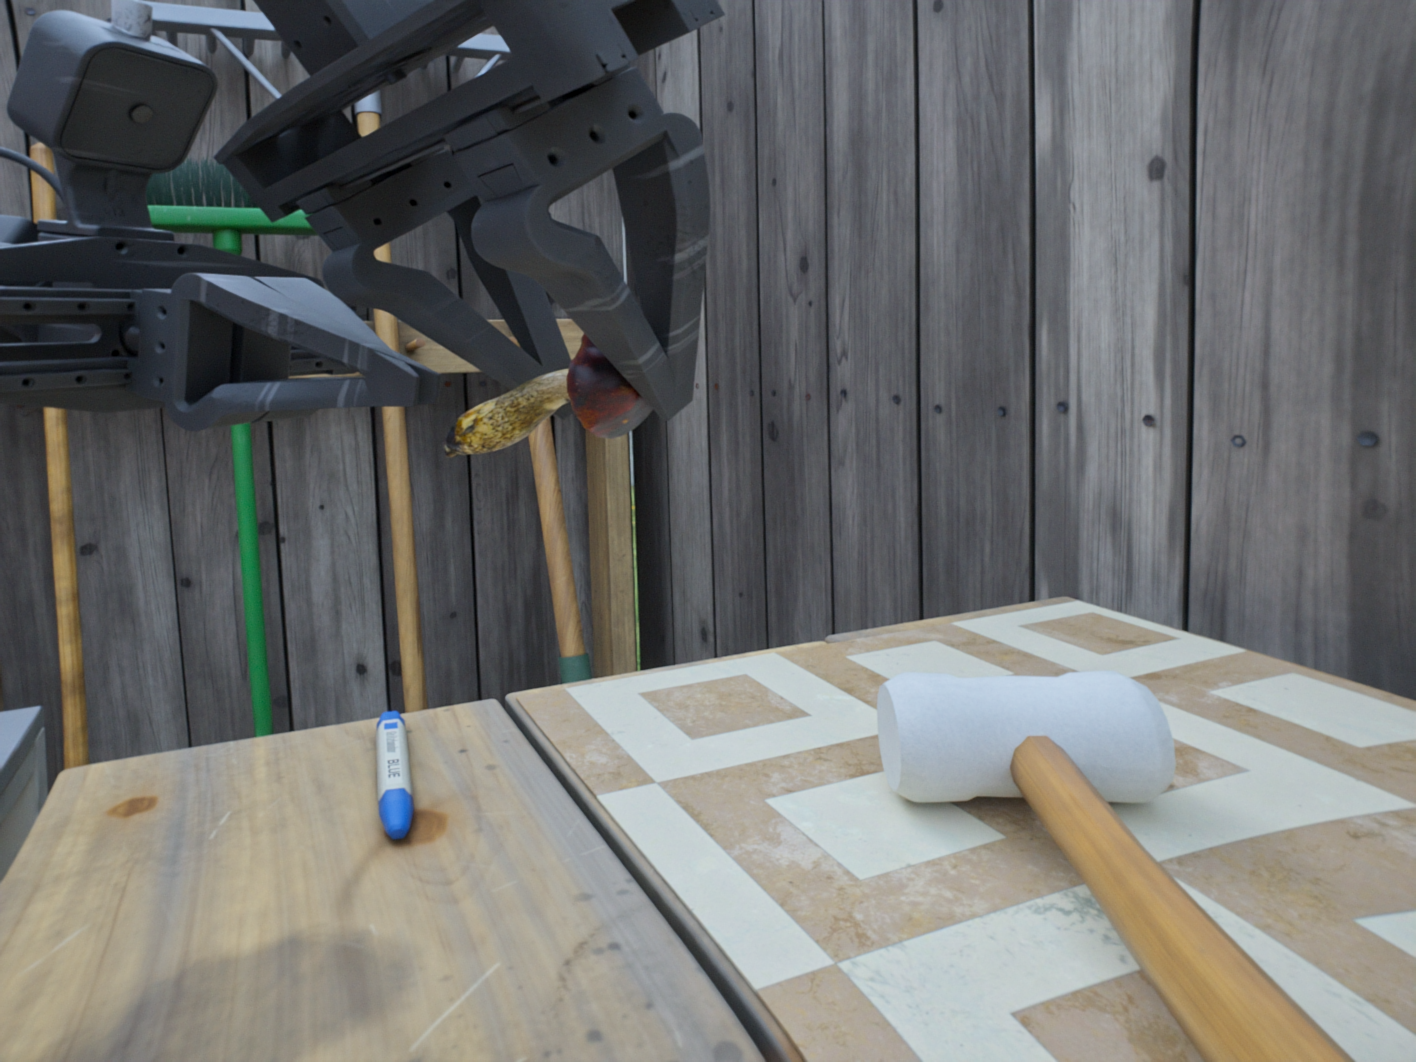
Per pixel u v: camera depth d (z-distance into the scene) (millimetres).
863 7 943
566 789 416
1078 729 355
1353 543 556
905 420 924
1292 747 420
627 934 299
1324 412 565
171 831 370
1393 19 532
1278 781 390
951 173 845
